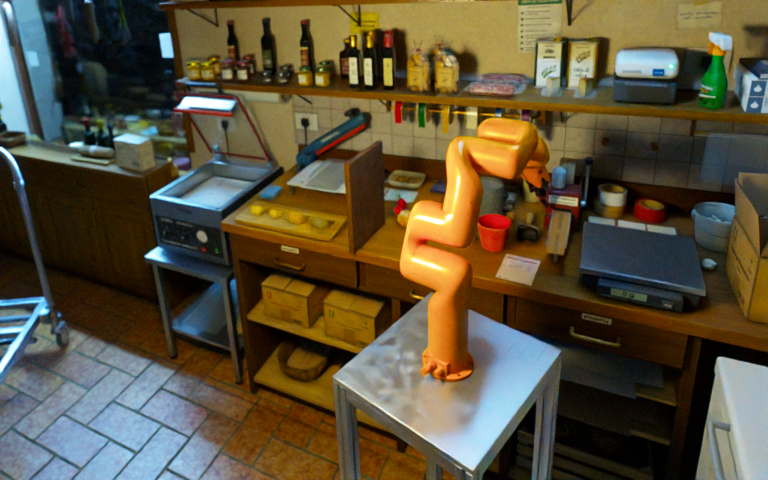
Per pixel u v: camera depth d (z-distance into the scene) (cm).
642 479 170.7
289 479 206.1
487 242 181.6
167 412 241.6
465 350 131.7
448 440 116.0
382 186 200.9
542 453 146.0
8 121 417.0
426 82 208.4
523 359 135.9
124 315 310.8
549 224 193.0
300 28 253.1
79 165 306.8
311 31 250.7
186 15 284.3
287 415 234.6
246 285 232.9
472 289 173.3
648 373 165.4
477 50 216.4
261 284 229.0
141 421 238.1
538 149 150.0
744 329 139.1
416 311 156.9
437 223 127.7
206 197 262.7
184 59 294.3
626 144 199.1
